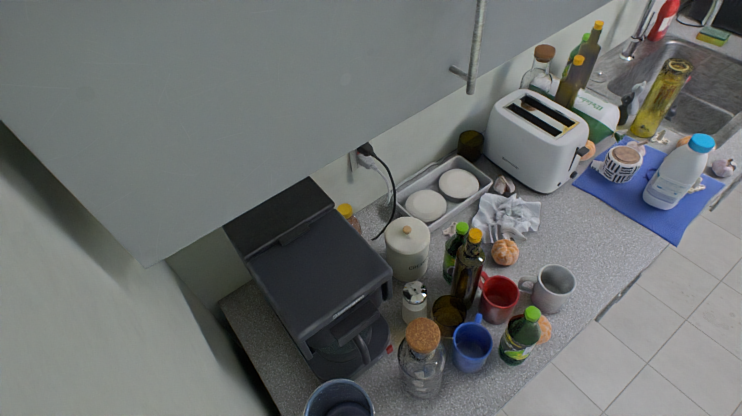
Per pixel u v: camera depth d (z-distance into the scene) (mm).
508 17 584
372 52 469
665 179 1083
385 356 964
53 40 285
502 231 1101
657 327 1857
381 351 928
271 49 390
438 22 505
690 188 1183
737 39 1637
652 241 1101
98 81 317
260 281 732
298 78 428
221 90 384
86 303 340
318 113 474
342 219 803
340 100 483
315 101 461
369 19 439
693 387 1695
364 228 1197
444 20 509
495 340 968
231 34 358
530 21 623
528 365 928
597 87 1512
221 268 1023
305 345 712
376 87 506
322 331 710
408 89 545
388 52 484
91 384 267
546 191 1203
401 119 574
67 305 304
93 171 356
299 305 697
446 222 1189
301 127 471
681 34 1686
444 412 881
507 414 1684
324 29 412
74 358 267
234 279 1079
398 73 515
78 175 350
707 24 1343
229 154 432
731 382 1696
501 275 1072
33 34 277
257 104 417
